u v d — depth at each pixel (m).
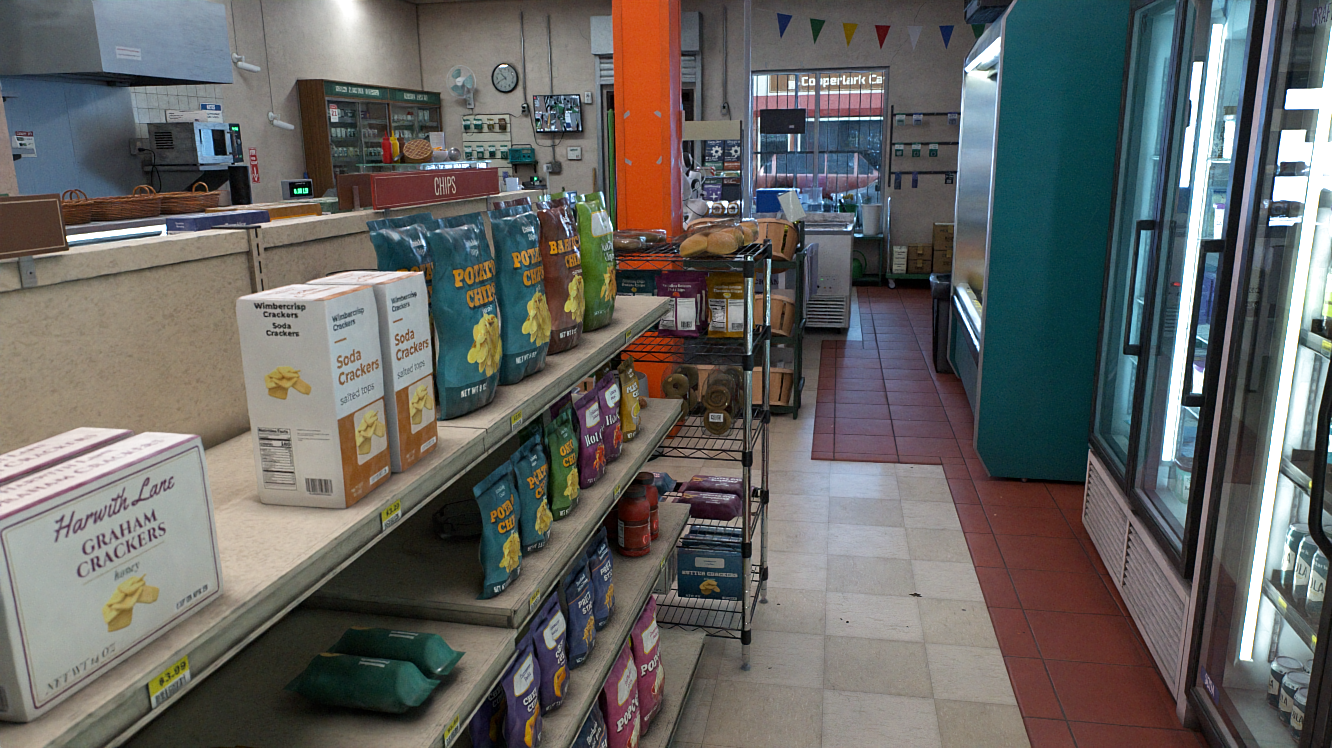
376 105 9.792
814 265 5.301
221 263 1.281
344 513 1.025
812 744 2.416
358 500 1.059
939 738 2.433
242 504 1.055
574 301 1.810
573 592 1.763
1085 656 2.792
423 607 1.427
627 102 4.595
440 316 1.336
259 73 8.136
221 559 0.913
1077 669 2.724
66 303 1.038
